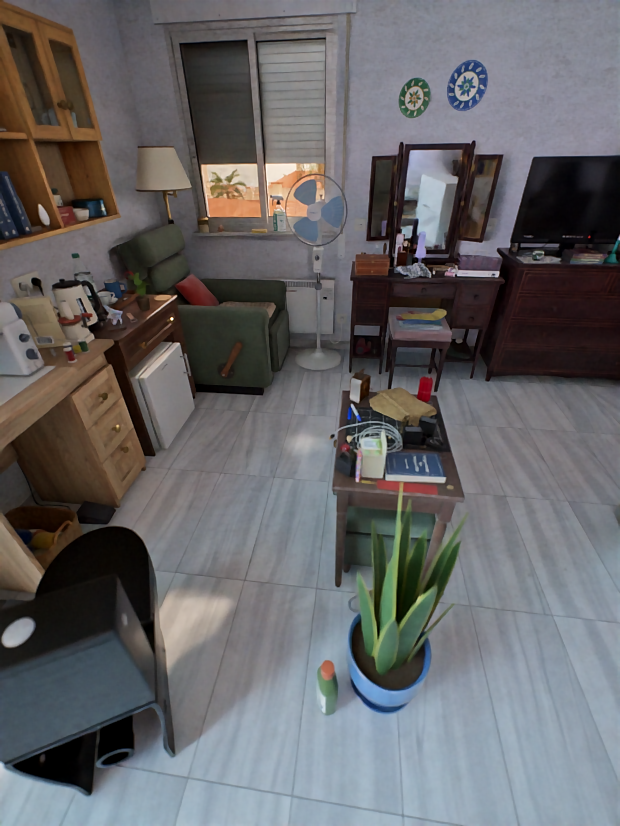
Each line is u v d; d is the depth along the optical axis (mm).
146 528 1761
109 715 842
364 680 1052
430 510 1188
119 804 1015
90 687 757
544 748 1098
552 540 1678
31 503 1853
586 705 1181
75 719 801
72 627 694
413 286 2523
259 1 2125
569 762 1073
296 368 3036
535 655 1300
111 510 1811
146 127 2557
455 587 1505
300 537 1709
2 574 1443
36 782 1053
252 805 1010
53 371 1449
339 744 1112
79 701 770
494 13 2054
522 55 2134
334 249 2858
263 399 2663
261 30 2217
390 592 835
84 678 733
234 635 1366
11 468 1744
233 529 1750
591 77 2150
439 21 2098
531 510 1818
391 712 1153
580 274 2322
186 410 2403
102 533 1246
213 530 1747
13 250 1686
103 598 738
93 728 842
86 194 1996
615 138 2289
